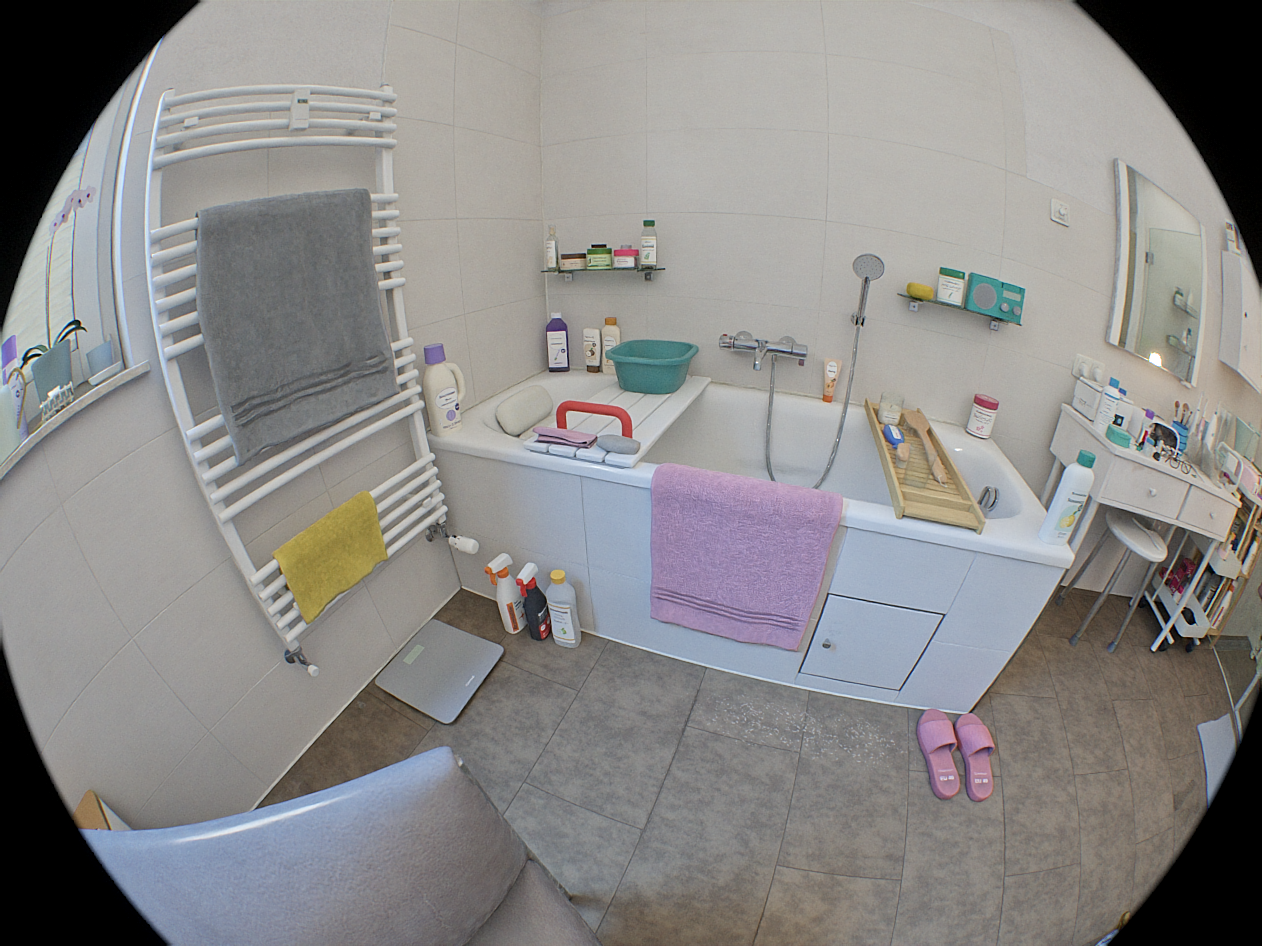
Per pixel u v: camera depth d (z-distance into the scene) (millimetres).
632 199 1333
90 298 318
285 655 807
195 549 585
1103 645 993
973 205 928
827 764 891
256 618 735
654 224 1288
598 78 1126
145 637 456
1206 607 743
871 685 1015
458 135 969
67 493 288
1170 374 758
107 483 381
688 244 1352
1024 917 366
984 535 731
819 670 1051
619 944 550
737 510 889
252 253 509
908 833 688
